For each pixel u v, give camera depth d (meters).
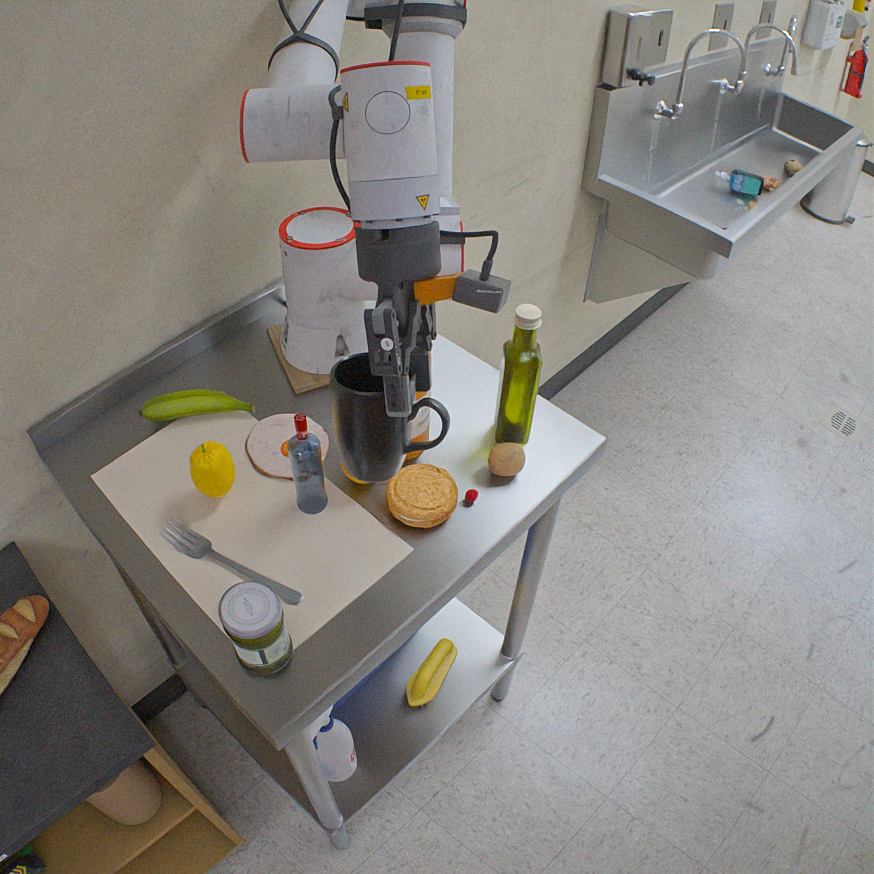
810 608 1.869
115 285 0.968
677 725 1.640
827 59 3.079
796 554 2.001
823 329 2.799
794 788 1.499
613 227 1.884
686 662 1.763
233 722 1.372
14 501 1.004
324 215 1.008
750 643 1.797
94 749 0.807
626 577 1.946
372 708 1.415
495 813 1.490
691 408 2.419
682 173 2.174
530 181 1.647
